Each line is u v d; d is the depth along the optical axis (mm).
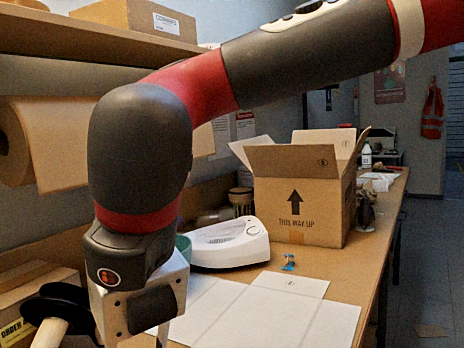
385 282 1556
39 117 571
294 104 2425
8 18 502
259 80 369
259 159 997
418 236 3210
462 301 2098
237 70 369
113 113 258
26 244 807
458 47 6953
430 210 3964
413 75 4252
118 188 273
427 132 4249
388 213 1285
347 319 649
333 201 968
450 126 7616
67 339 647
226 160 1639
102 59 889
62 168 597
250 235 893
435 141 4272
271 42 356
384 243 1006
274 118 2122
